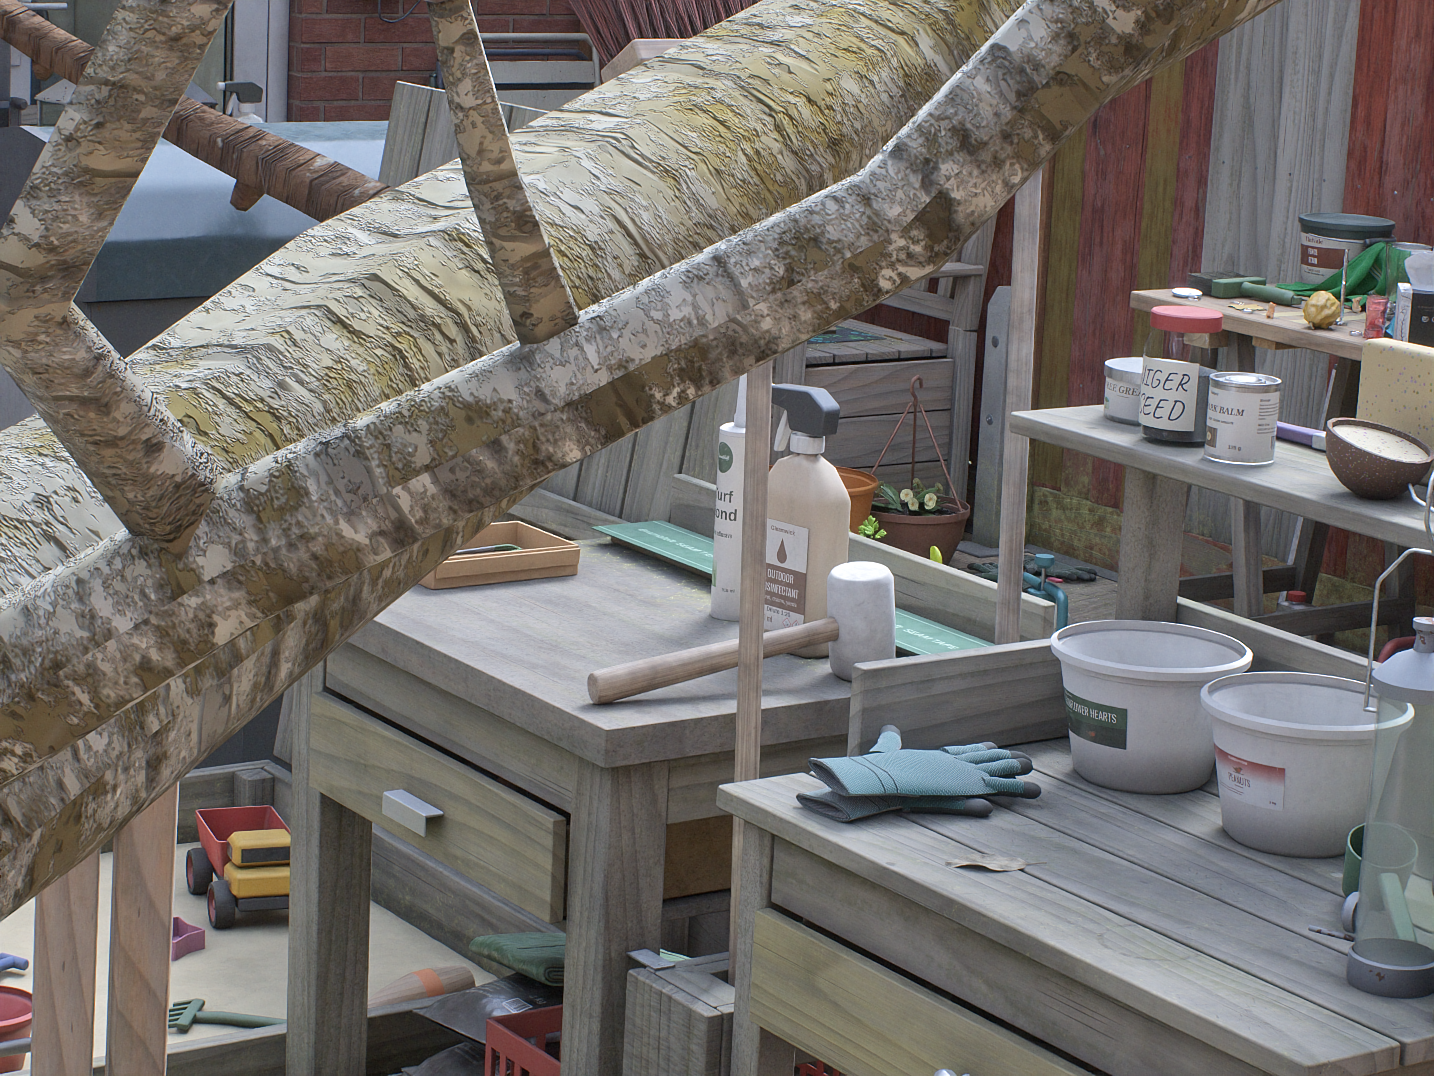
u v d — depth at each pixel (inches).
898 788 118.65
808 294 9.09
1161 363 120.25
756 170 12.68
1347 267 253.11
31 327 8.85
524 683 131.37
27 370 8.88
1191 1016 101.53
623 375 9.09
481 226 9.11
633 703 129.32
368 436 9.15
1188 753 123.08
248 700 11.09
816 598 136.57
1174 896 112.11
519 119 180.20
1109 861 115.49
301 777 148.65
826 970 117.38
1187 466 118.21
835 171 13.02
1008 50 8.99
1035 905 110.49
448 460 9.11
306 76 341.70
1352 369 258.82
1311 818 116.17
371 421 9.18
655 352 9.09
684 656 130.06
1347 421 114.60
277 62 342.49
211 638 9.24
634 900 129.05
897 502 293.41
